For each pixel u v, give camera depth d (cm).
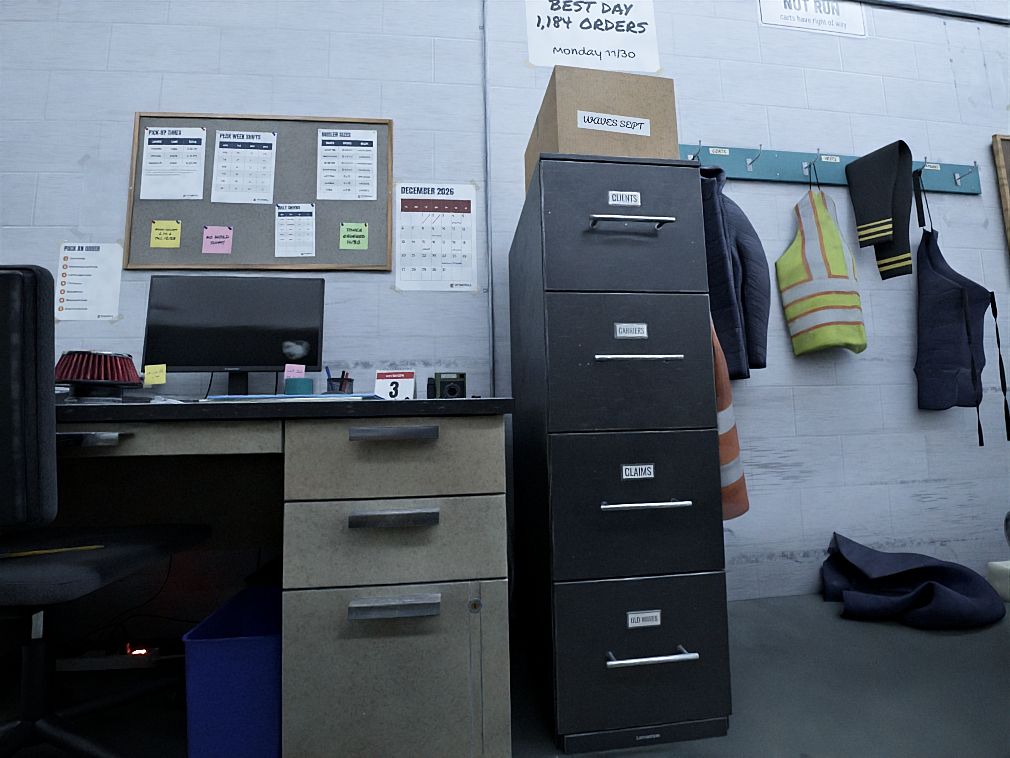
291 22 166.8
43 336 68.6
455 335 162.3
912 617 136.8
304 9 167.9
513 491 159.3
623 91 109.2
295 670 77.1
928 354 173.0
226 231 155.6
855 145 188.9
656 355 95.9
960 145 195.5
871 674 113.7
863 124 190.5
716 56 185.5
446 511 82.5
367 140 164.2
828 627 140.4
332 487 80.7
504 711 80.2
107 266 151.2
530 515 121.4
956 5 203.5
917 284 185.8
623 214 102.7
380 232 161.7
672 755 89.1
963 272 189.0
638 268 101.8
